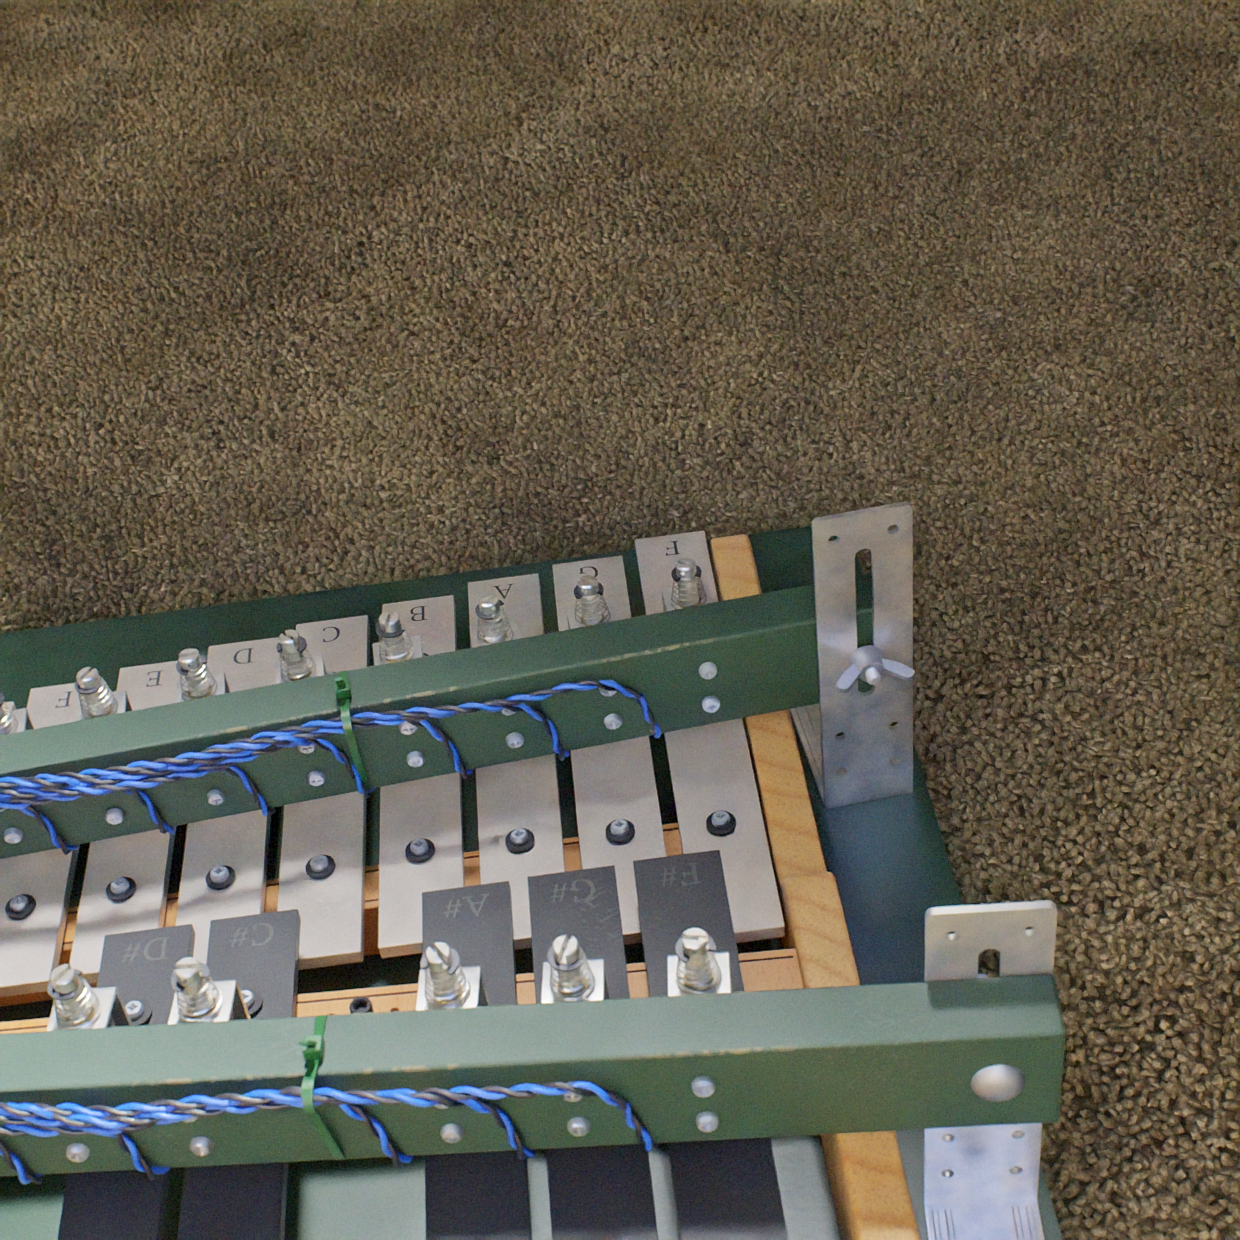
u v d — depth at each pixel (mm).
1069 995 592
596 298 942
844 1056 449
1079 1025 583
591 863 584
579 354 899
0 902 596
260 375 918
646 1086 457
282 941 551
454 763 594
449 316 941
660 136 1069
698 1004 460
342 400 893
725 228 977
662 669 590
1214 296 888
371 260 991
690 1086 457
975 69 1087
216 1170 493
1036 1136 499
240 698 587
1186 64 1072
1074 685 695
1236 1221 528
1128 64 1074
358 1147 474
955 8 1158
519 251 984
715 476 819
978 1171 509
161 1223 485
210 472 859
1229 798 648
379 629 595
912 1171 530
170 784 586
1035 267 921
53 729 585
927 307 899
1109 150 1002
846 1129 467
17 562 820
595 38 1176
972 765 671
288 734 572
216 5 1285
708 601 608
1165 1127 550
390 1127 468
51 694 670
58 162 1117
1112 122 1025
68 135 1150
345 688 578
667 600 611
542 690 580
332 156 1087
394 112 1129
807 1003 457
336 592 754
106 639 746
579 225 997
